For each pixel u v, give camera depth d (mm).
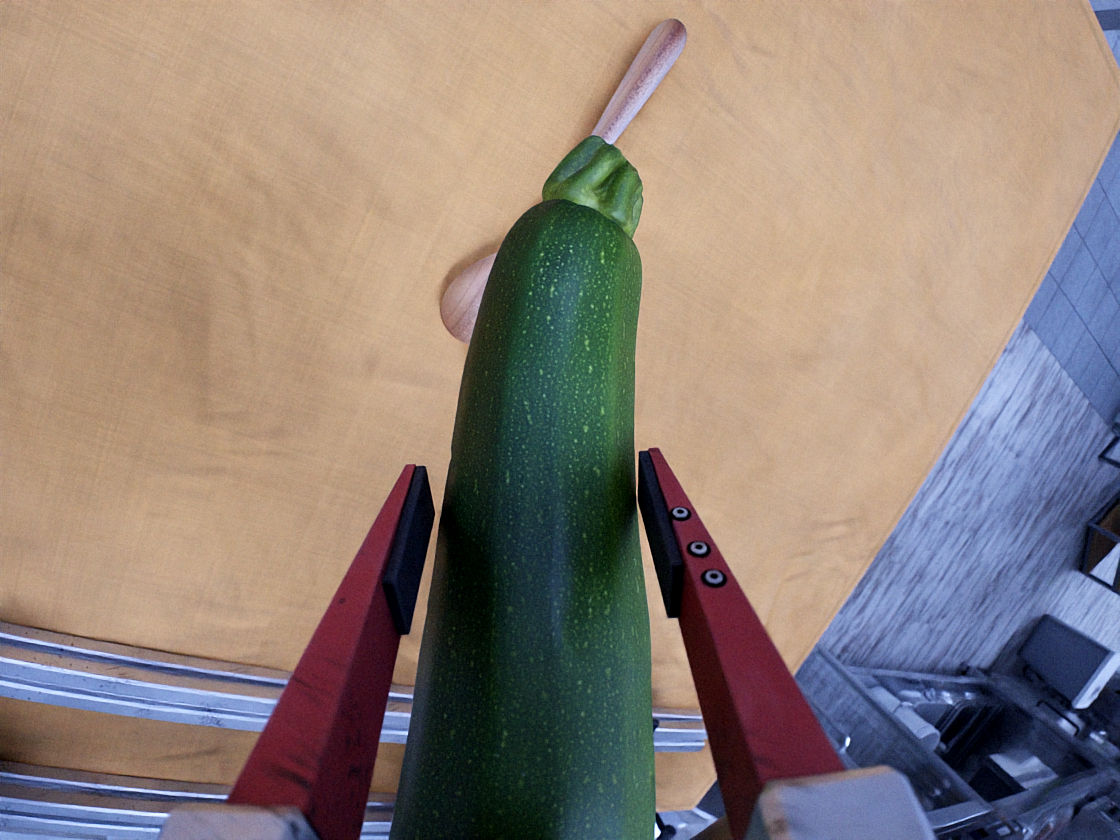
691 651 85
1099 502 2958
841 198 405
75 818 339
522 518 103
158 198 259
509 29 286
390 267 312
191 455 310
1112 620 4065
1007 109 434
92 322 267
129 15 226
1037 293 1959
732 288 399
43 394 270
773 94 354
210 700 338
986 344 537
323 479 344
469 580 103
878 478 549
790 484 501
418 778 96
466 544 106
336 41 261
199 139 256
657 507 99
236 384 305
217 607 349
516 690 93
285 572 358
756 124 358
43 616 310
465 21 278
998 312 526
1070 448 2534
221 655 363
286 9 248
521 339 111
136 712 322
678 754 610
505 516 103
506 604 98
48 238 247
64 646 310
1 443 270
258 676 367
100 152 242
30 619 307
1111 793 2265
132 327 275
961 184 445
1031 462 2415
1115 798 2244
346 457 344
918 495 2132
